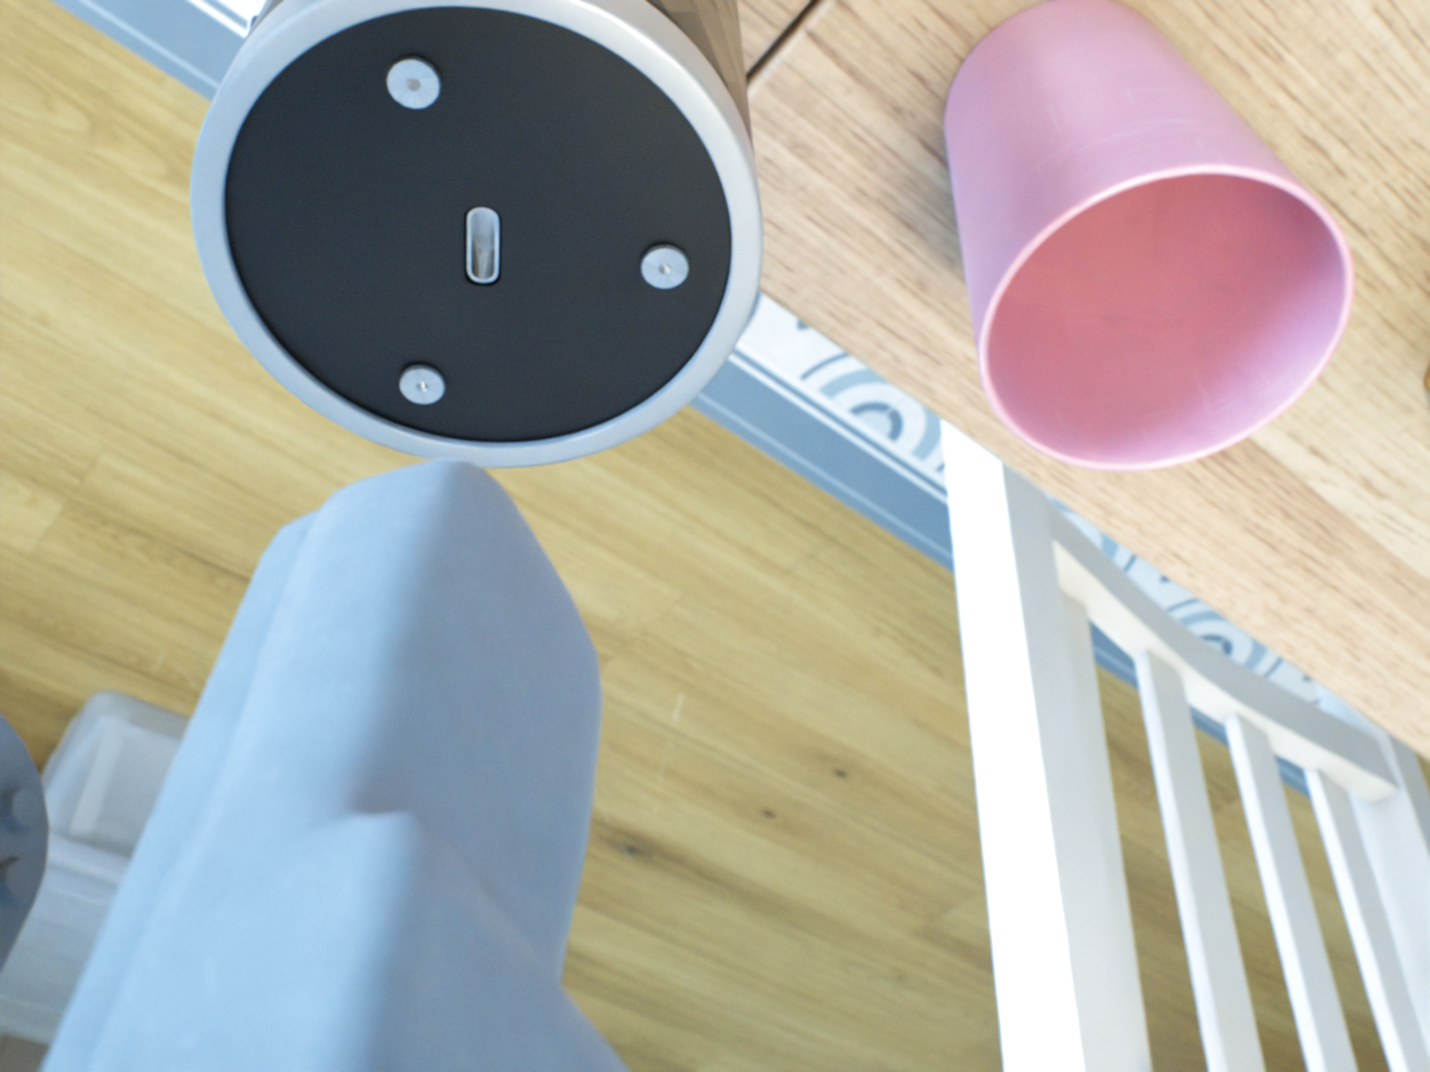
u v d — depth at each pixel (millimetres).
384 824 51
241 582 1510
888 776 1769
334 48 130
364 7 126
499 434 162
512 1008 52
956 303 393
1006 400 298
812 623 1573
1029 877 548
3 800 89
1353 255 385
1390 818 842
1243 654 1622
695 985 2113
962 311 395
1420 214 377
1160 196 349
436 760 60
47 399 1338
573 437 161
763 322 1293
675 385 156
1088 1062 490
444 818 59
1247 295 312
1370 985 747
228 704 61
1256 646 1613
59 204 1197
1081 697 676
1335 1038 678
